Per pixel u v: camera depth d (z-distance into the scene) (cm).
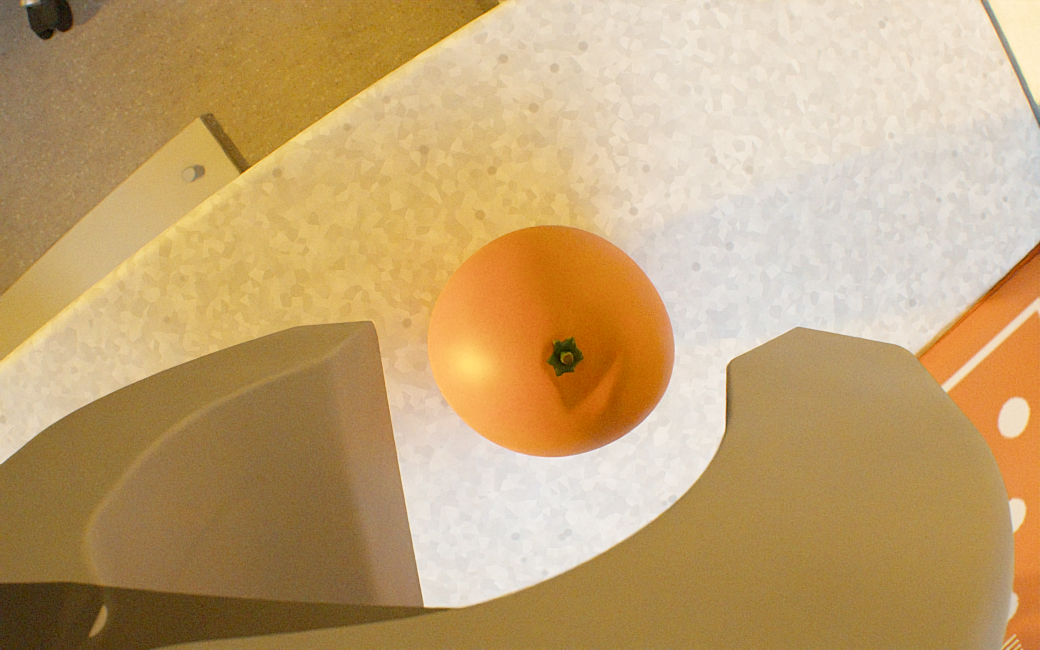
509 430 17.6
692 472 22.8
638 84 20.8
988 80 21.4
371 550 11.6
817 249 21.9
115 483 6.9
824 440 6.9
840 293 22.2
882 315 22.4
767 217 21.7
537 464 22.4
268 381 9.3
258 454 9.3
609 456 22.5
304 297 21.1
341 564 10.8
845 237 21.9
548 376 16.7
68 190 103.3
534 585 5.4
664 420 22.4
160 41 100.9
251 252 20.8
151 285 20.7
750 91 21.0
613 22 20.4
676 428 22.5
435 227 21.0
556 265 17.3
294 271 20.9
